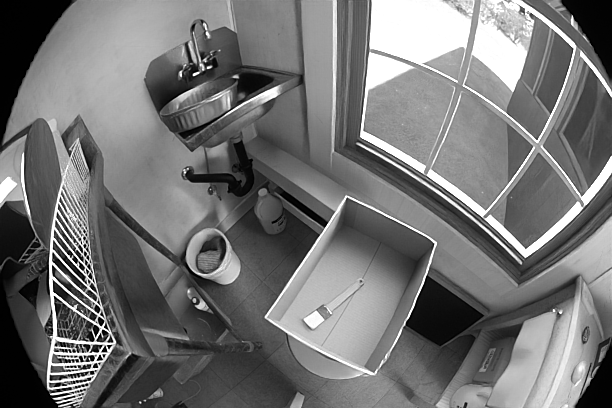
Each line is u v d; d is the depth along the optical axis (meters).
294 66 0.554
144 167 0.609
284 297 0.472
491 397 0.224
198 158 0.831
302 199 0.925
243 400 0.719
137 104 0.441
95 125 0.322
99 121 0.330
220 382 0.767
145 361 0.136
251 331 0.949
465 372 0.548
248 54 0.620
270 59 0.584
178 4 0.280
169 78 0.467
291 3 0.353
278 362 0.862
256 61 0.629
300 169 0.907
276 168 0.915
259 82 0.635
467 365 0.566
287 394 0.760
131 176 0.570
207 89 0.504
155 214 0.763
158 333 0.283
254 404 0.711
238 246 1.206
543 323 0.229
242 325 0.965
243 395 0.738
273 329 0.960
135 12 0.176
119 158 0.483
